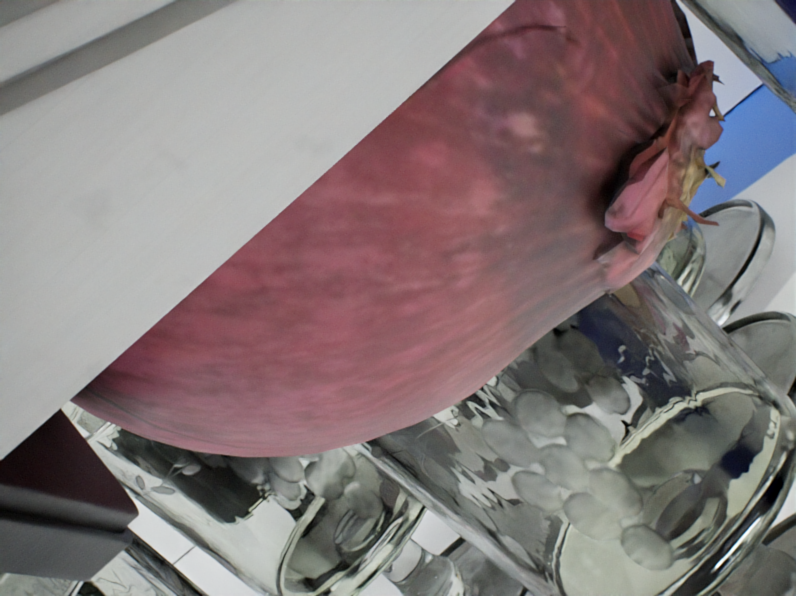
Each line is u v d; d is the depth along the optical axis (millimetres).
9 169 57
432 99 125
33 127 56
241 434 145
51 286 66
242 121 66
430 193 128
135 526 869
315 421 143
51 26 52
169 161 64
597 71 134
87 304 70
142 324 76
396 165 126
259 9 60
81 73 55
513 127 130
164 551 875
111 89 57
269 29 62
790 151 639
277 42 63
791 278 567
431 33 72
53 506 127
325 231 126
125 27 57
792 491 477
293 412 141
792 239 586
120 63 56
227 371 135
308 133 72
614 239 141
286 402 139
